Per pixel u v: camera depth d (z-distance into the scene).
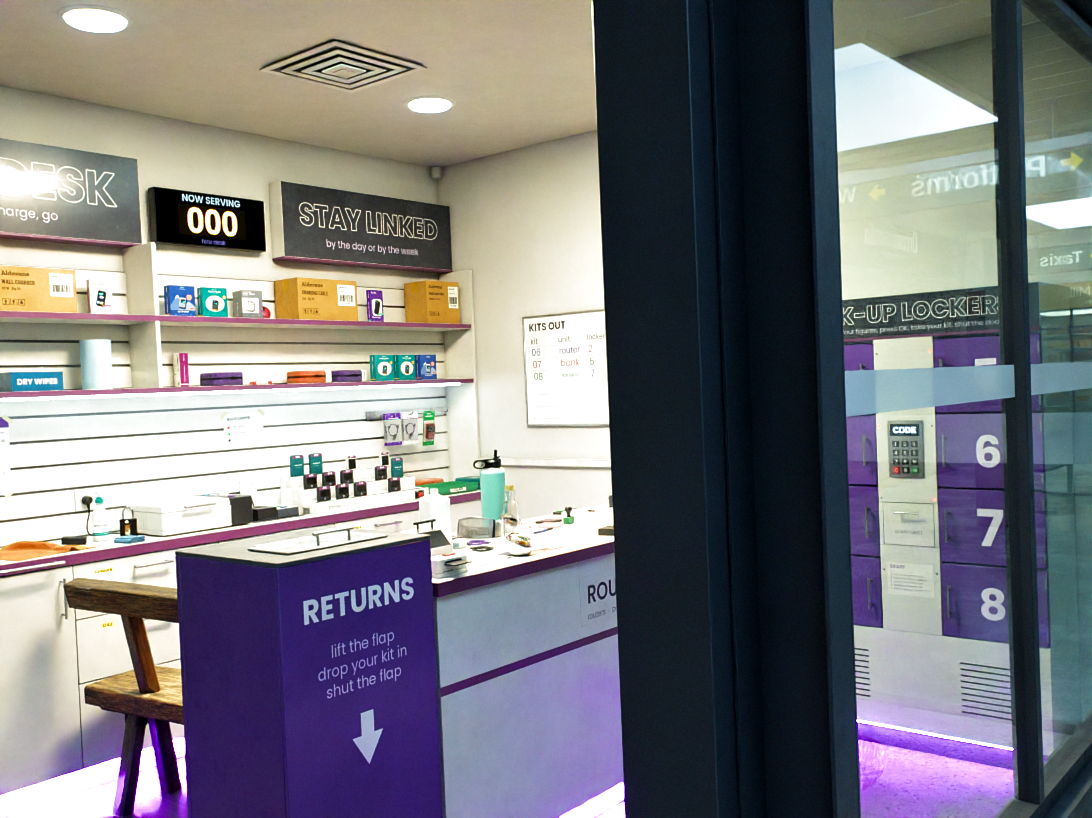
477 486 5.502
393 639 2.677
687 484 1.335
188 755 2.693
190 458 4.657
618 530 1.409
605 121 1.390
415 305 5.588
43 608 3.723
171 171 4.631
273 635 2.430
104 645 3.893
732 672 1.363
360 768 2.588
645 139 1.350
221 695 2.582
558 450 5.413
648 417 1.368
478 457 5.758
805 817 1.377
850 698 1.315
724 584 1.351
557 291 5.365
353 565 2.580
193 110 4.527
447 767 2.854
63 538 4.002
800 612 1.367
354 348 5.386
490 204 5.634
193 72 4.007
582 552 3.280
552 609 3.211
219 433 4.771
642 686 1.396
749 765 1.379
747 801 1.373
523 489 5.583
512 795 3.057
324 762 2.504
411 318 5.615
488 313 5.683
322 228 5.142
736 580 1.361
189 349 4.661
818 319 1.263
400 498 5.077
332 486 4.887
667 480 1.354
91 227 4.245
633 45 1.355
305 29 3.588
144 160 4.534
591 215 5.202
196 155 4.728
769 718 1.404
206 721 2.631
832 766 1.280
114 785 3.940
